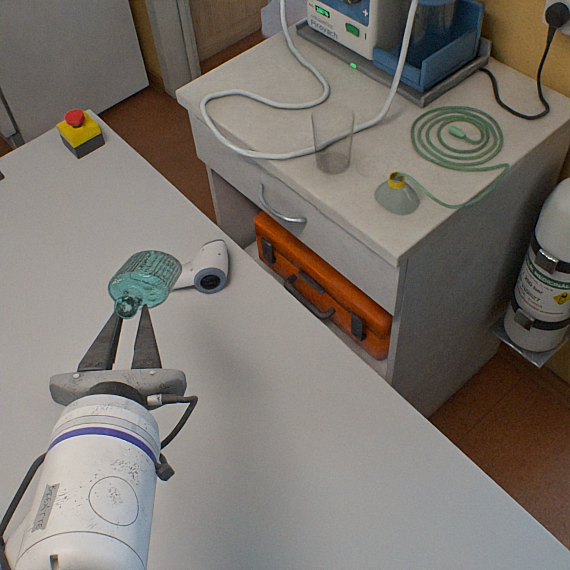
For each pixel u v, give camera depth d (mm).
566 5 1135
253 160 1281
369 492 963
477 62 1289
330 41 1379
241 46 2887
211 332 1144
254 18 2897
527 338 1535
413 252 1079
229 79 1343
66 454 557
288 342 1123
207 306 1177
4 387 1106
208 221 1295
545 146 1210
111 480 539
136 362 695
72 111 1399
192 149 2512
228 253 1245
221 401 1066
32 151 1453
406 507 947
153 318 1169
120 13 2431
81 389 661
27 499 989
